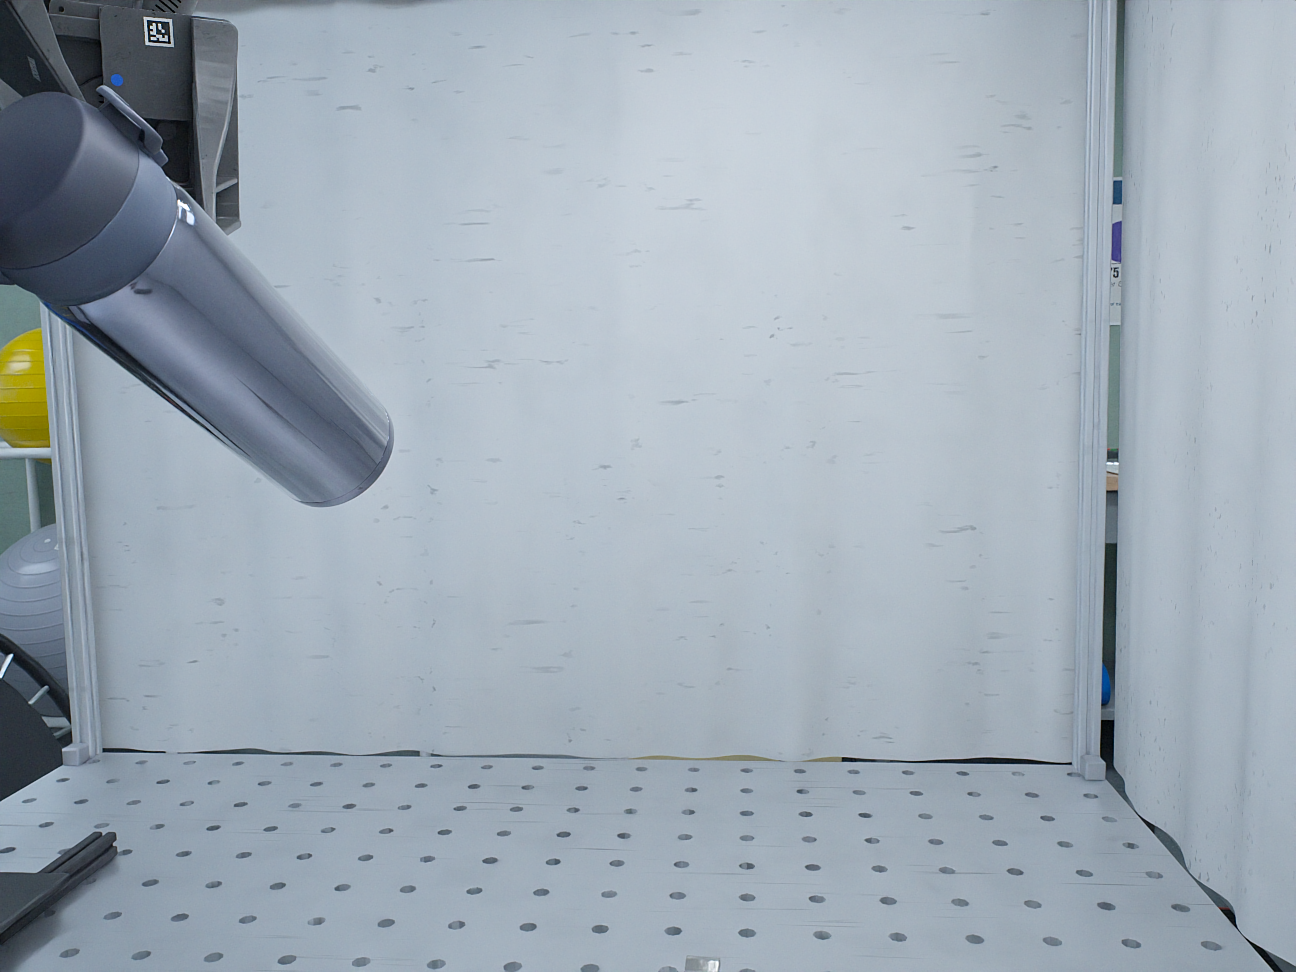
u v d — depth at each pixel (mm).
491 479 1078
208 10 1060
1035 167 1010
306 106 1060
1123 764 1011
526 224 1053
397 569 1107
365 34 1047
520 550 1088
